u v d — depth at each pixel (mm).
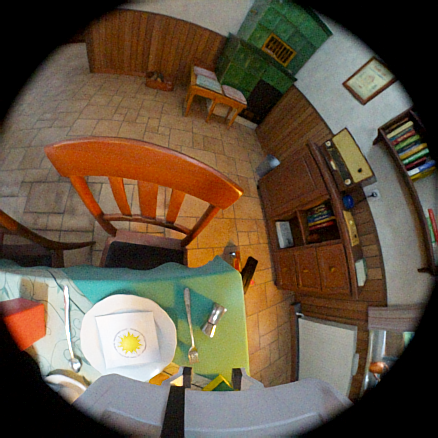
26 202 592
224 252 1189
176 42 1102
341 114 866
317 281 850
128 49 1034
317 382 57
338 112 887
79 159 175
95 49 852
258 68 1142
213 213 352
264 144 1942
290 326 1237
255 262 1006
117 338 198
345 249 702
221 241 1209
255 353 990
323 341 858
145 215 402
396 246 553
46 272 210
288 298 1338
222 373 256
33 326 109
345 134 718
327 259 805
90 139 159
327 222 937
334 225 1006
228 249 1214
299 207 1068
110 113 1111
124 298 225
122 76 1345
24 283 143
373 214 731
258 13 619
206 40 1120
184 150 1350
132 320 224
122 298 224
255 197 1567
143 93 1388
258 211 1515
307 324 1060
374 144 656
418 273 372
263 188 1468
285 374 1013
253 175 1678
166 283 286
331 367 688
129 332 213
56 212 707
